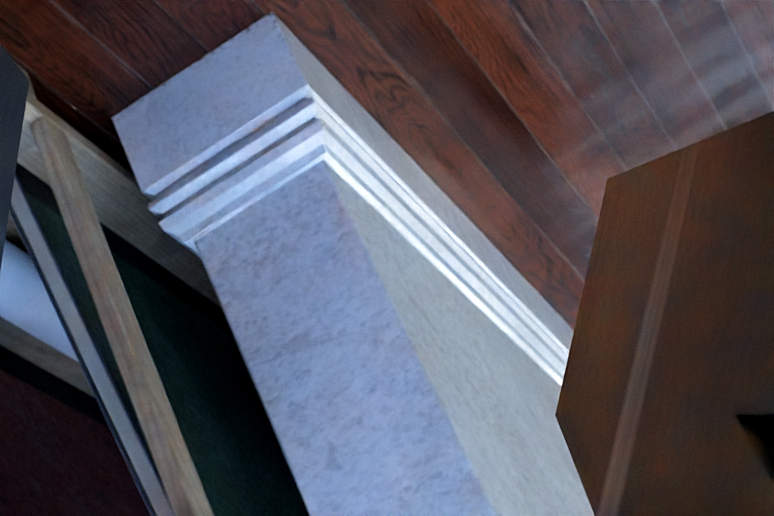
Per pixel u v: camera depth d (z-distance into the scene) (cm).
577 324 7.2
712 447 5.7
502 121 207.4
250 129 172.4
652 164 6.6
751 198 5.6
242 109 172.9
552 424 206.7
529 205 225.2
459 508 151.7
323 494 157.3
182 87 176.8
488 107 204.0
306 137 169.3
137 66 174.2
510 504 158.6
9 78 6.6
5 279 173.4
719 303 5.8
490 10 189.3
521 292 229.0
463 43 192.2
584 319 7.2
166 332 178.7
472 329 192.9
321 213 167.7
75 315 158.5
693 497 5.8
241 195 170.9
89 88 174.0
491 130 208.0
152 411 149.3
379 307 161.7
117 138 182.1
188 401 170.4
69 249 167.2
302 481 158.6
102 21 167.0
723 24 209.0
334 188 168.1
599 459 6.7
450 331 180.0
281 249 168.1
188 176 173.7
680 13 203.7
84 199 163.1
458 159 210.2
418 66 192.4
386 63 189.8
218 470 164.9
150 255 191.3
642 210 6.7
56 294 160.2
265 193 170.6
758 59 218.4
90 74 172.4
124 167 186.4
